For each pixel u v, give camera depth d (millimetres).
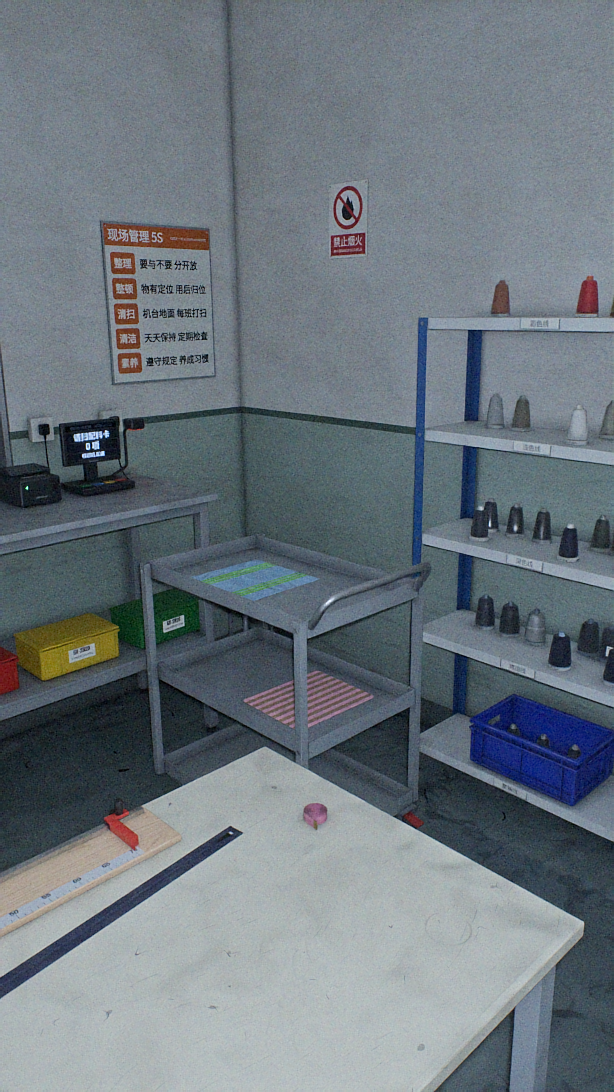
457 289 2818
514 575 2883
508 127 2567
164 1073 949
